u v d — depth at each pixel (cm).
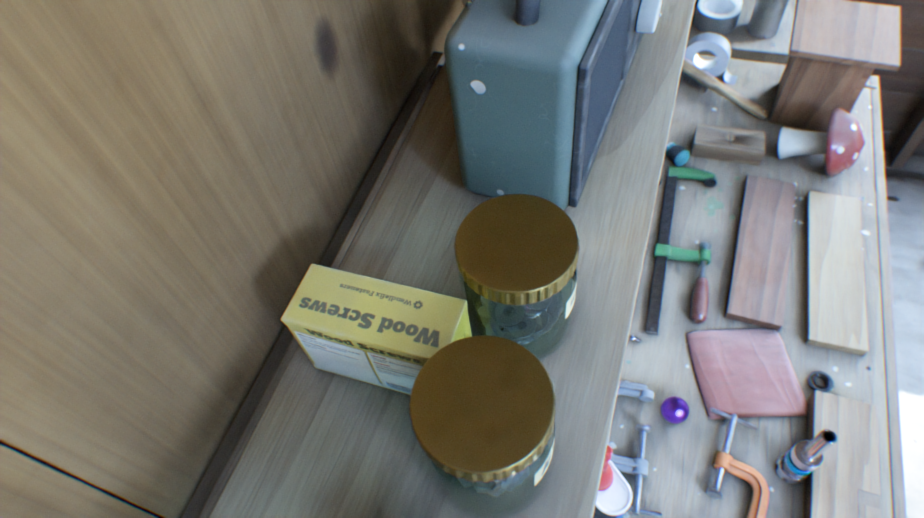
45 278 28.4
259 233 43.8
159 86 32.4
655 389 104.7
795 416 100.2
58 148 27.6
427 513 38.9
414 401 33.0
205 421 42.3
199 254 38.2
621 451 99.3
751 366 105.1
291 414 43.4
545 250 37.9
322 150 49.8
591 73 40.3
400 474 40.4
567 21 40.4
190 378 39.8
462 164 49.9
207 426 42.6
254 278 44.4
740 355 106.3
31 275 27.7
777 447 97.7
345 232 54.9
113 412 34.1
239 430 45.2
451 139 57.7
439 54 68.3
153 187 33.5
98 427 33.2
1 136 25.1
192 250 37.5
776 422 99.9
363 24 52.0
